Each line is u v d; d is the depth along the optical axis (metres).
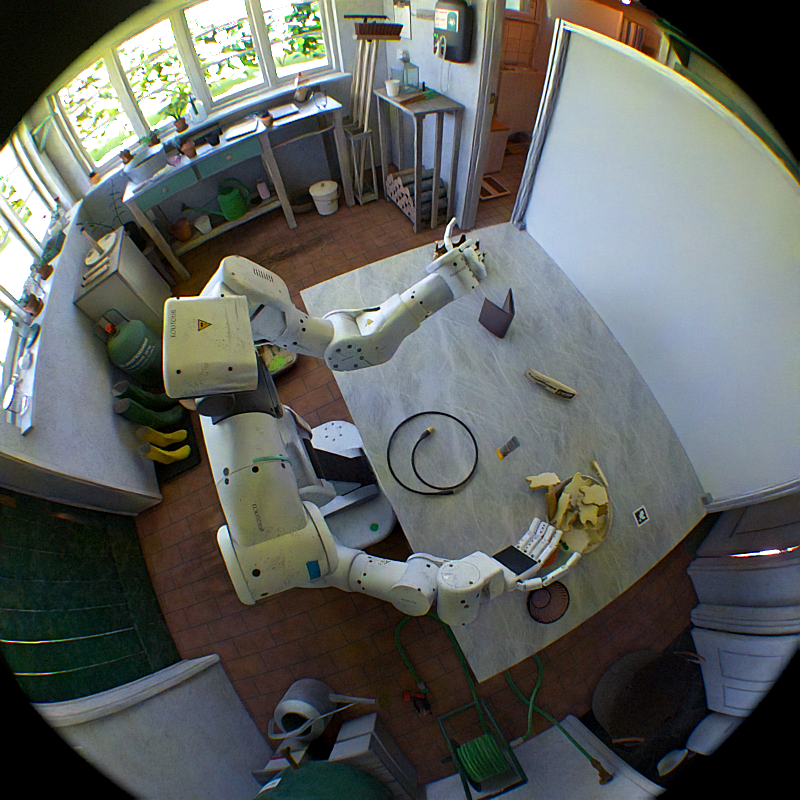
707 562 1.210
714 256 0.502
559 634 0.669
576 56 0.480
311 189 2.184
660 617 1.260
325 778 0.686
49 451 0.905
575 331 0.971
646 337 0.829
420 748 1.115
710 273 0.534
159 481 1.630
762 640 0.601
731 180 0.352
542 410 0.883
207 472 1.666
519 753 1.012
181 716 0.809
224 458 0.366
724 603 1.038
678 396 0.782
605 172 0.677
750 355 0.501
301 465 0.657
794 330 0.351
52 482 0.916
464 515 0.795
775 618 0.576
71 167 1.179
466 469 0.836
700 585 1.235
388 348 0.721
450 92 1.435
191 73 1.207
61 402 1.069
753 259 0.400
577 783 0.603
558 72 0.565
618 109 0.507
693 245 0.546
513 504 0.798
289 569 0.364
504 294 1.027
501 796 0.733
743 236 0.399
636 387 0.895
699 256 0.544
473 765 0.842
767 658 0.502
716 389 0.637
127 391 1.495
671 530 0.734
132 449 1.533
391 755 0.984
